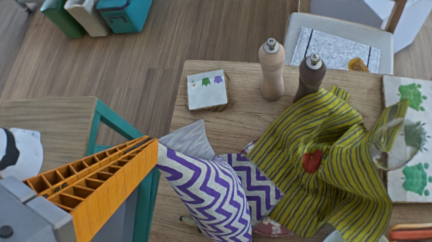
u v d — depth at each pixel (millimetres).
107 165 171
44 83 1795
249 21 1654
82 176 159
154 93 1591
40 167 755
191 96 669
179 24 1738
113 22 1688
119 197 171
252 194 561
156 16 1800
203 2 1771
